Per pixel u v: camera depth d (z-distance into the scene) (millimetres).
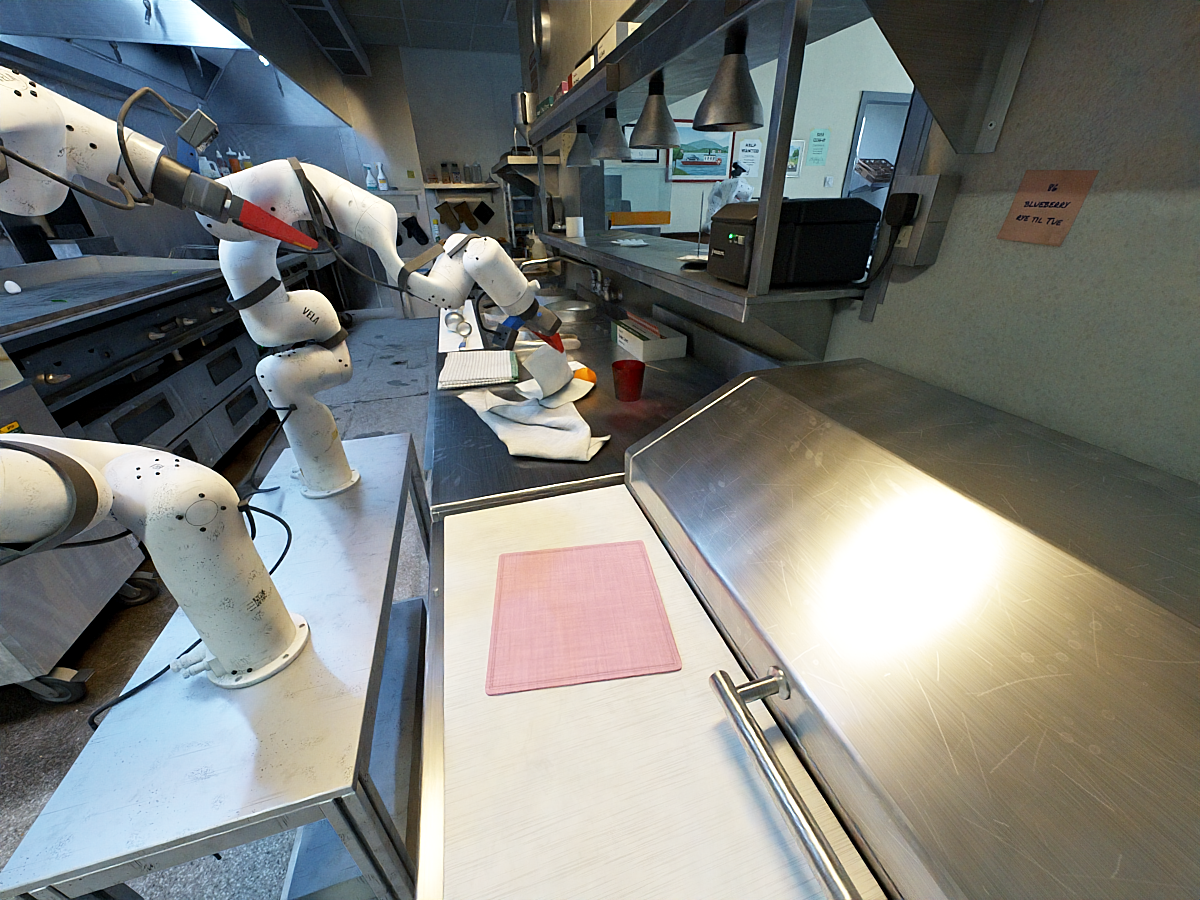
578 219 1975
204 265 2886
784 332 865
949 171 642
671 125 1306
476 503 736
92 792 515
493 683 450
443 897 315
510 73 5257
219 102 4667
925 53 529
